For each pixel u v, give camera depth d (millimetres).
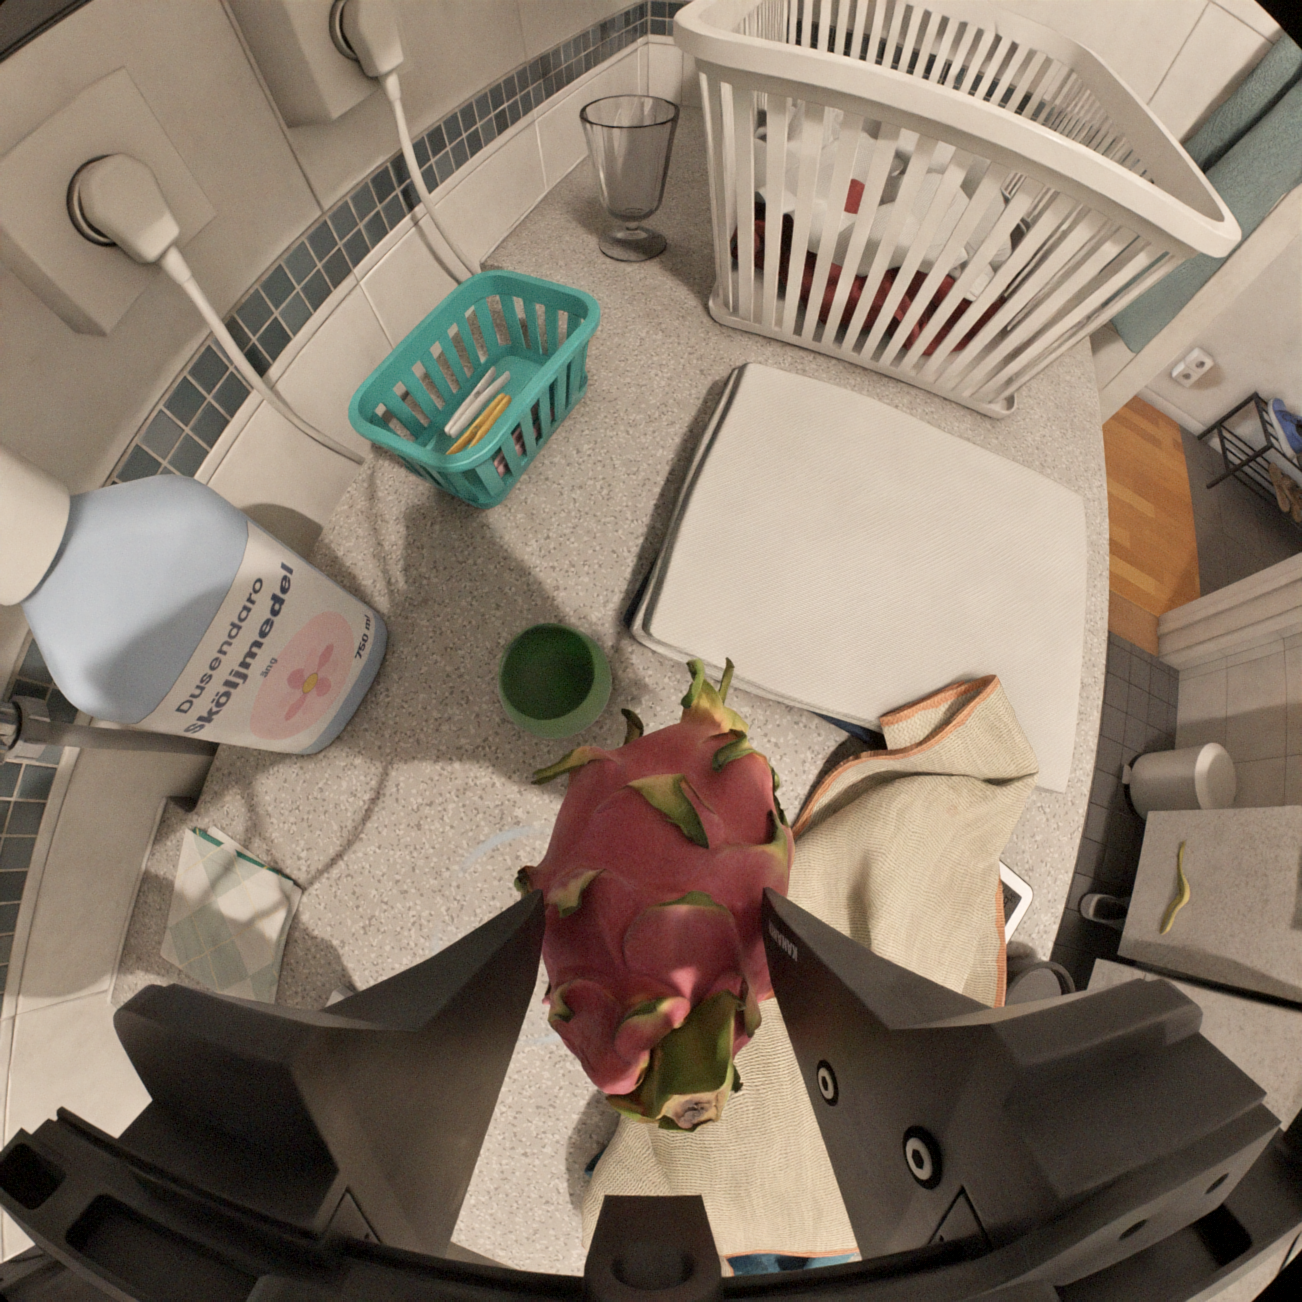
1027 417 383
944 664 277
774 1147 197
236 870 292
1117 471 1403
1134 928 821
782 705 321
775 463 314
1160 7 182
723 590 292
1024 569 293
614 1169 206
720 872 111
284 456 333
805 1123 207
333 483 396
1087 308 238
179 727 194
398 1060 52
